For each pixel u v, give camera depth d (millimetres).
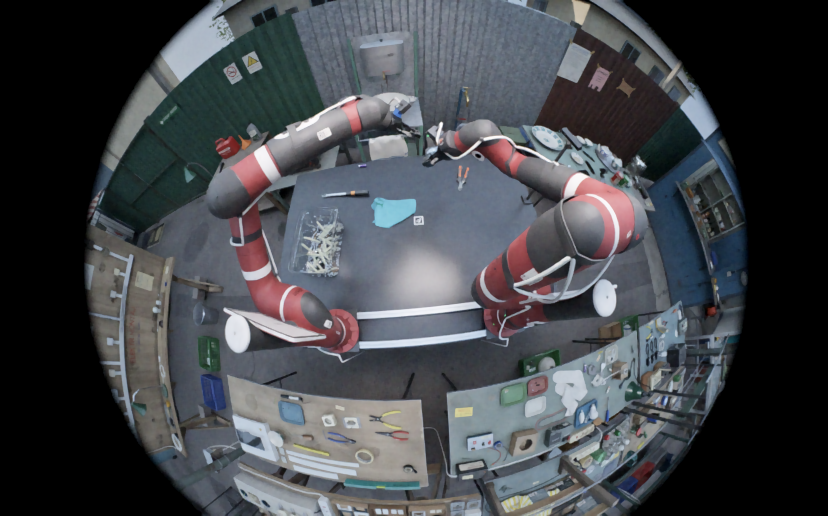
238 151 1363
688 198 1014
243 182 278
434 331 901
